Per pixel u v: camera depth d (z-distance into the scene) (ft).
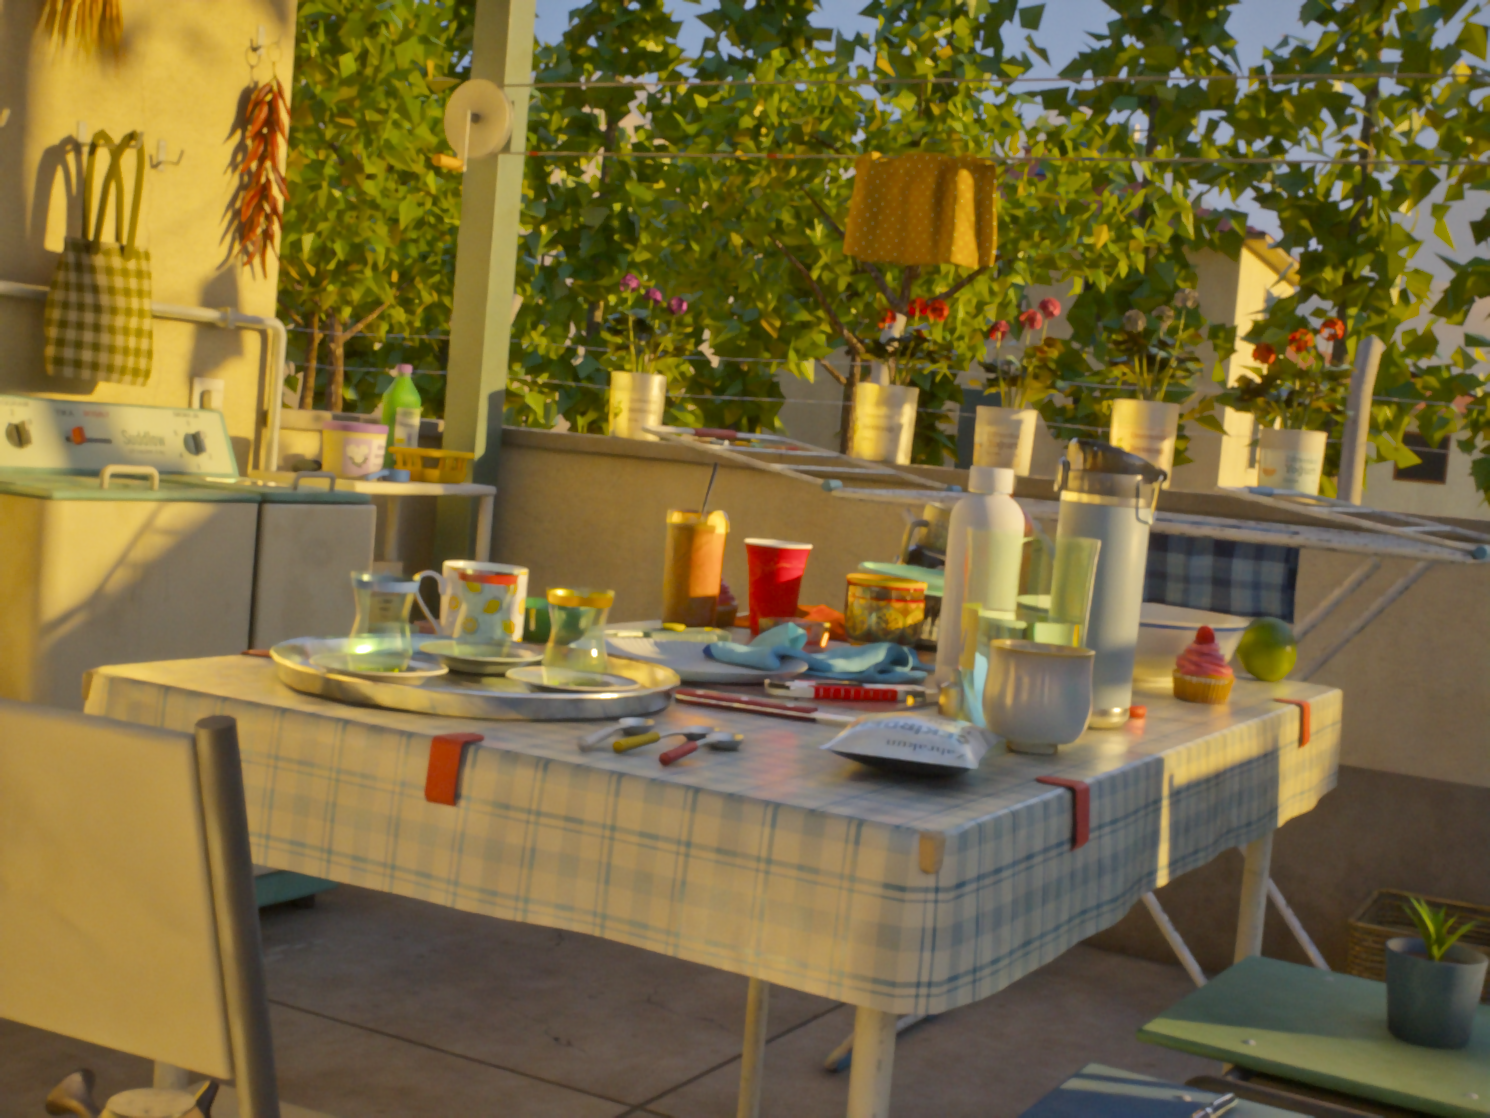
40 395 11.747
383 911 12.101
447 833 4.437
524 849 4.329
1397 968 6.092
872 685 5.805
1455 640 11.649
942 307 13.598
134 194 11.721
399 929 11.723
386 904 12.275
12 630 9.877
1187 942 12.469
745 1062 8.305
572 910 4.276
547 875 4.303
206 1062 3.037
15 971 3.178
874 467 11.249
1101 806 4.755
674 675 5.440
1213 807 5.670
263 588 11.148
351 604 11.847
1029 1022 10.960
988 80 12.174
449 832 4.434
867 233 12.501
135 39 12.096
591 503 14.652
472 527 14.639
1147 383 13.066
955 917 3.971
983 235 12.275
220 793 2.850
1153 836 5.181
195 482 11.396
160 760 2.892
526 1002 10.501
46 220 11.645
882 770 4.577
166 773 2.894
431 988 10.600
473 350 14.563
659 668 5.575
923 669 6.628
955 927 3.974
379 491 12.829
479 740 4.486
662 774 4.271
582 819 4.272
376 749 4.558
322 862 4.624
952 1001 3.996
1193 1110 5.254
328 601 11.657
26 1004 3.189
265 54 13.100
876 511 13.500
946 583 6.047
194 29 12.517
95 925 3.060
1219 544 9.244
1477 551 8.085
